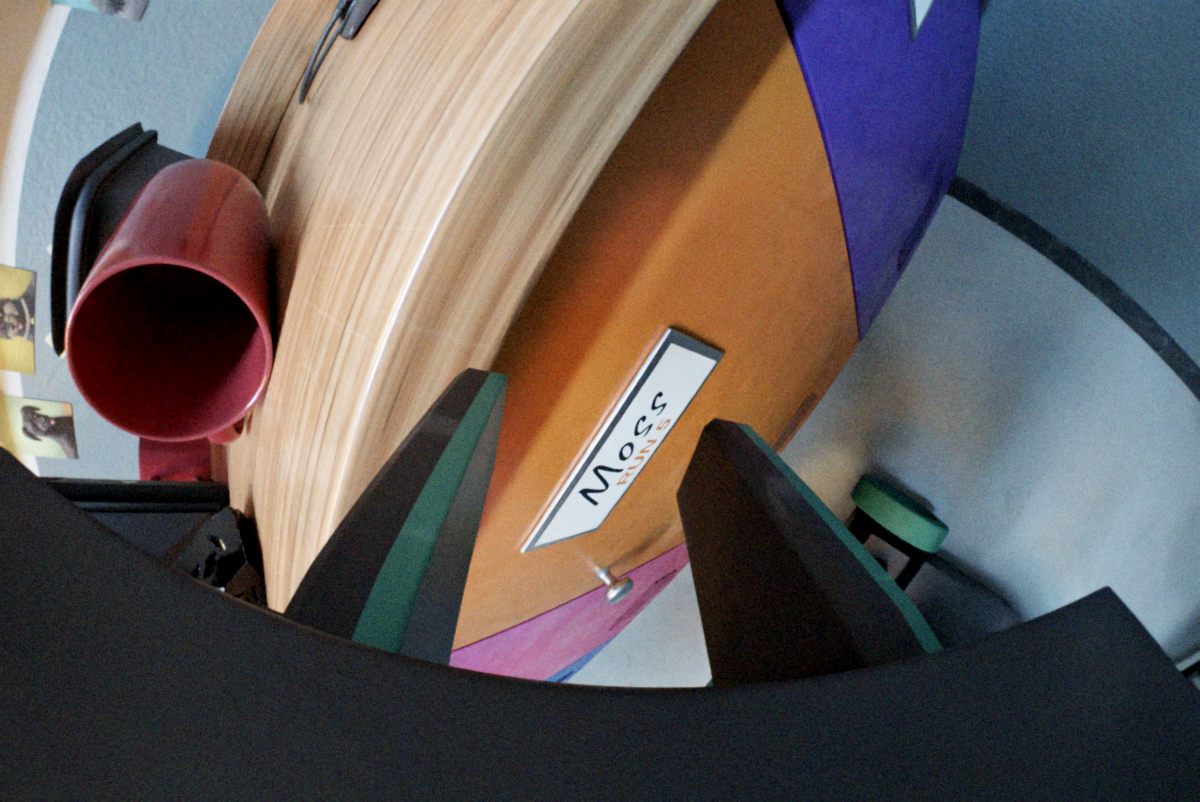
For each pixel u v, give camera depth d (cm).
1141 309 35.4
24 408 19.2
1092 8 11.3
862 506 61.3
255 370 13.1
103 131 16.9
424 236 6.2
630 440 22.9
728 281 20.2
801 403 57.8
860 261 36.5
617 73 6.2
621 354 17.7
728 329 23.6
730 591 5.4
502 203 6.6
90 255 11.6
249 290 10.4
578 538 28.3
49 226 16.1
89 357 7.5
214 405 12.6
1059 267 51.5
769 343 30.4
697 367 23.0
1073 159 30.7
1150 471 36.1
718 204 15.7
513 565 23.9
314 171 12.6
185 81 21.3
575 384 16.8
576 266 12.9
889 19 14.7
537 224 7.4
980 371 62.6
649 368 19.4
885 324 74.8
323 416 8.4
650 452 26.1
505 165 6.2
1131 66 12.0
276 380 11.9
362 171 8.7
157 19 14.7
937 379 67.9
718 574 5.9
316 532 8.5
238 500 18.3
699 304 19.6
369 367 7.0
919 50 19.1
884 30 15.1
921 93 23.7
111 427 31.6
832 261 30.0
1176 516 29.8
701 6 6.1
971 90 36.1
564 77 5.7
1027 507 54.0
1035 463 54.0
